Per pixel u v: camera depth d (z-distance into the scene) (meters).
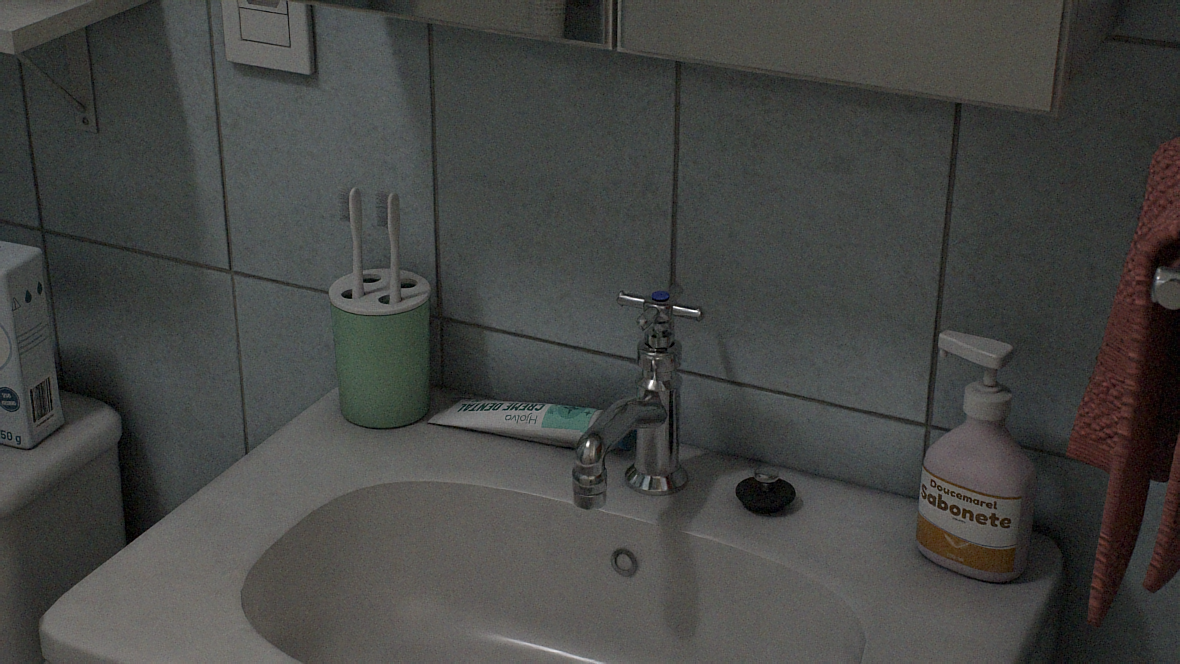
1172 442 1.169
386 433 1.476
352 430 1.480
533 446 1.458
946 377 1.344
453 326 1.523
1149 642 1.357
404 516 1.426
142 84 1.566
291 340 1.606
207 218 1.593
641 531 1.372
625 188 1.400
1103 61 1.206
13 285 1.566
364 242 1.529
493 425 1.467
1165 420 1.154
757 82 1.318
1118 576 1.043
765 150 1.336
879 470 1.399
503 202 1.453
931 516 1.297
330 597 1.399
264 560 1.330
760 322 1.394
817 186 1.329
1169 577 1.019
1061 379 1.306
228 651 1.217
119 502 1.725
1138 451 0.997
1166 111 1.201
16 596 1.625
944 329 1.330
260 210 1.564
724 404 1.437
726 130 1.344
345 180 1.512
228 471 1.423
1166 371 1.043
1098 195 1.242
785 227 1.353
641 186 1.393
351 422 1.492
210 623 1.245
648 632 1.391
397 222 1.417
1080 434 1.148
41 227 1.686
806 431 1.414
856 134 1.301
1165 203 1.059
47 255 1.695
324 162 1.515
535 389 1.511
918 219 1.305
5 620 1.631
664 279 1.416
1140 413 0.984
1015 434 1.338
